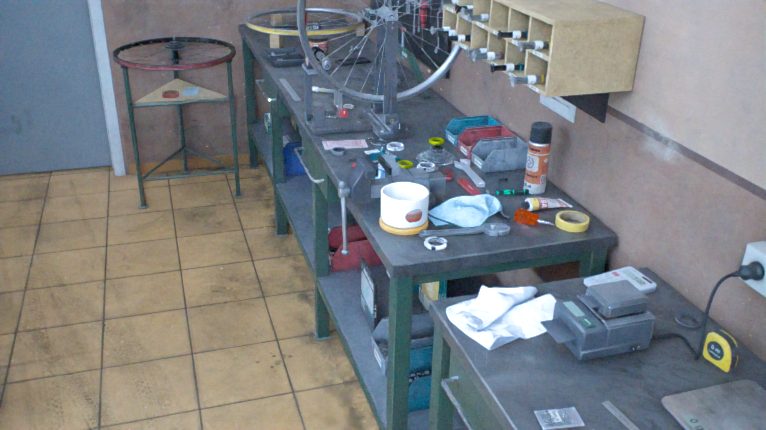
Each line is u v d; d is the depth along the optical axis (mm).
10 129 4371
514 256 1942
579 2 1969
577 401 1436
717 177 1643
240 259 3631
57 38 4236
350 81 3294
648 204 1890
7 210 4064
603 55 1826
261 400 2709
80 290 3351
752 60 1510
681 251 1788
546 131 2156
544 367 1529
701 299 1740
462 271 1938
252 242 3790
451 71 3025
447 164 2439
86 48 4304
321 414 2648
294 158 3776
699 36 1647
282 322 3157
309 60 2564
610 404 1425
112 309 3220
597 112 2011
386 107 2672
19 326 3094
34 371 2832
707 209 1686
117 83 4287
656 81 1804
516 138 2478
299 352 2971
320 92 3136
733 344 1513
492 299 1689
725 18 1567
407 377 2025
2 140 4384
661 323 1681
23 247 3696
